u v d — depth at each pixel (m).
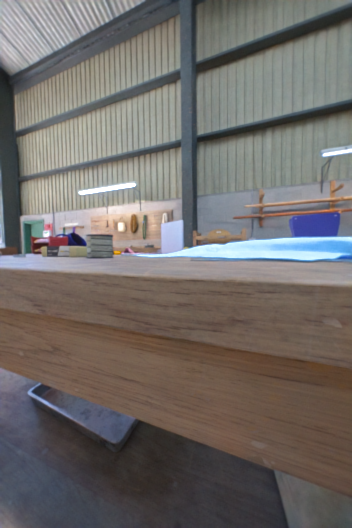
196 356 0.137
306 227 0.597
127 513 0.286
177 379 0.144
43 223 5.281
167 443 0.389
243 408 0.127
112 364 0.166
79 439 0.399
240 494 0.307
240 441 0.128
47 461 0.357
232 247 0.363
